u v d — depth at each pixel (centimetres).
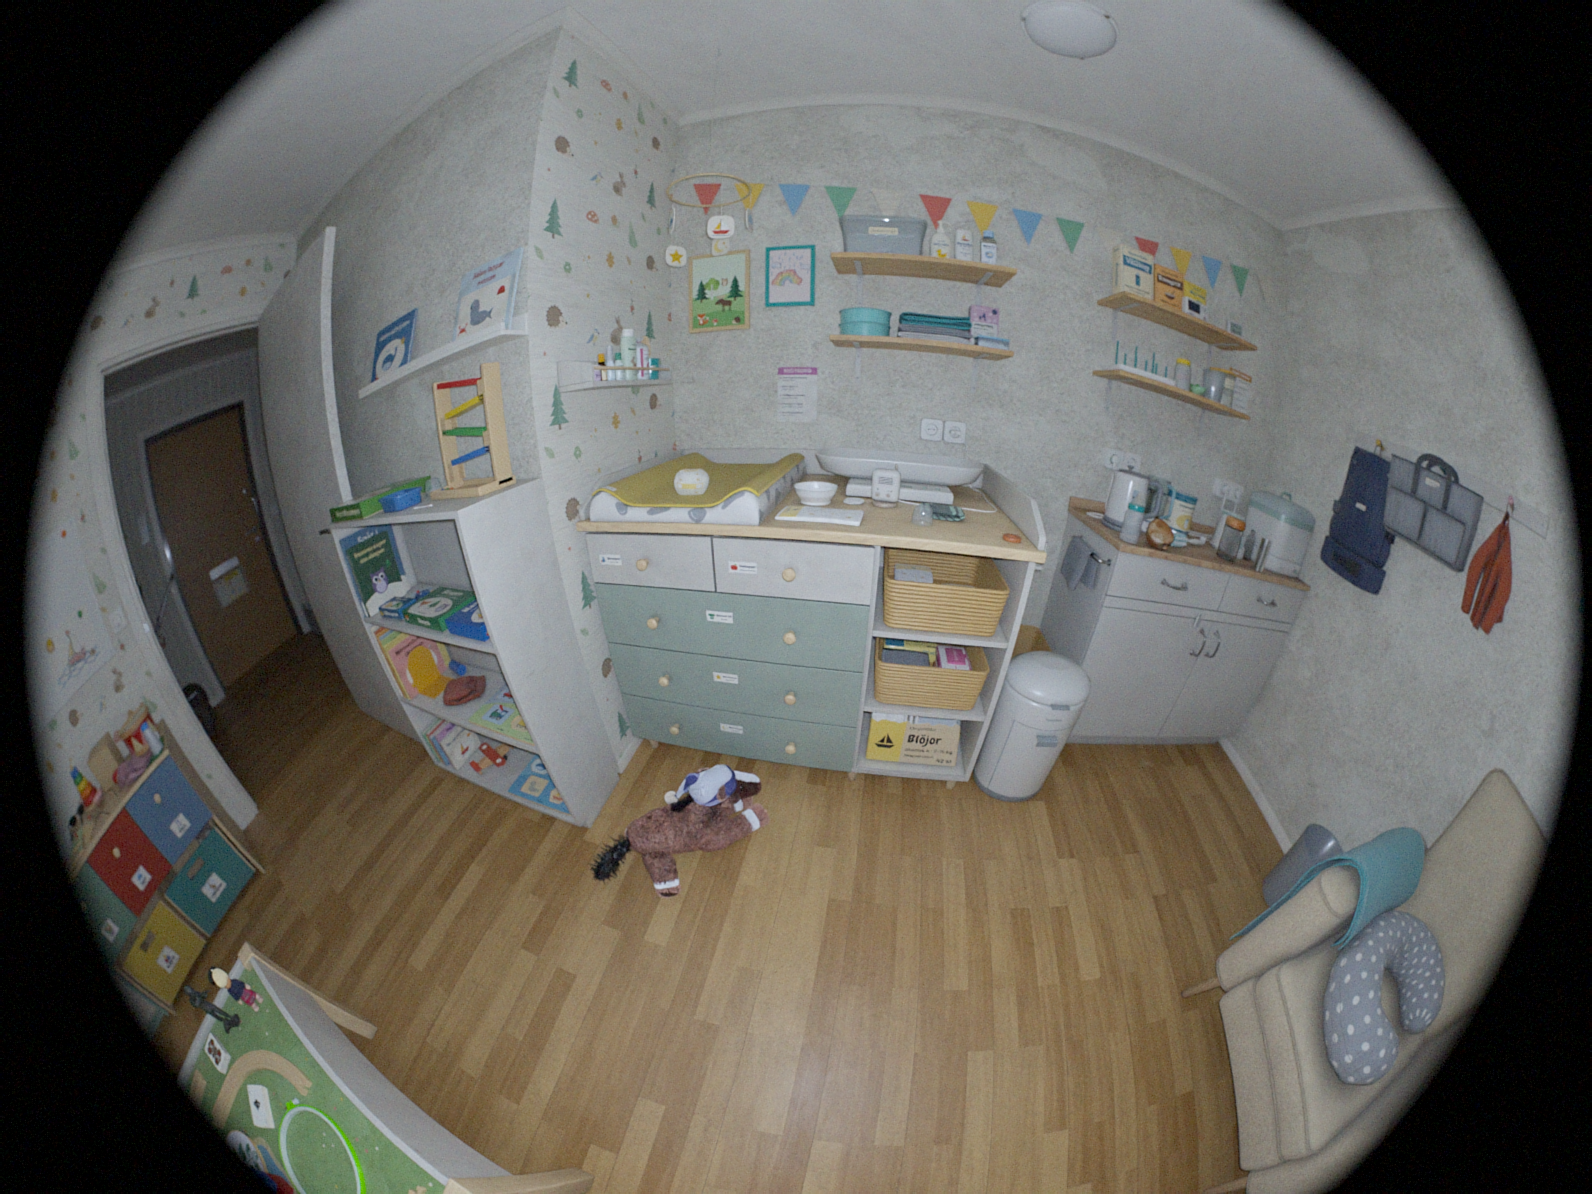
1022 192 93.1
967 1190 31.4
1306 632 96.1
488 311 69.5
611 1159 37.0
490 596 80.0
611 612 121.2
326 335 59.4
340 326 74.1
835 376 142.1
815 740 131.0
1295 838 80.8
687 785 114.4
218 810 50.2
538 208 61.3
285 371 63.6
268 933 42.4
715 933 95.3
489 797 125.3
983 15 29.9
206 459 94.0
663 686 127.0
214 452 100.2
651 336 128.7
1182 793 123.3
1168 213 78.2
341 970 50.5
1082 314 111.8
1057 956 82.4
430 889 87.8
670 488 120.2
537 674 97.8
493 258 65.7
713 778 112.5
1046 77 48.9
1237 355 97.5
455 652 130.3
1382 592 56.8
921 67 60.1
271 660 174.0
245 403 113.3
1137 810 121.2
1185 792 123.3
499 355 78.7
